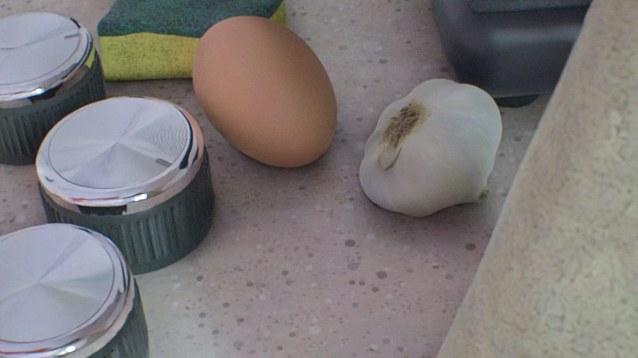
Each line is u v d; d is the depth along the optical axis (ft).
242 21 1.284
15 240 1.097
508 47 1.265
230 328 1.145
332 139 1.362
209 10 1.427
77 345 1.000
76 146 1.202
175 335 1.141
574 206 0.613
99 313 1.021
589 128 0.593
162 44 1.427
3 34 1.375
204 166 1.215
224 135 1.292
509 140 1.347
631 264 0.597
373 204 1.274
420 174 1.160
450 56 1.309
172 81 1.465
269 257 1.219
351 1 1.588
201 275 1.203
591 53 0.587
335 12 1.568
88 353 1.010
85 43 1.352
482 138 1.168
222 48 1.263
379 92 1.427
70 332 1.004
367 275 1.193
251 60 1.249
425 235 1.234
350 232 1.242
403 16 1.554
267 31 1.271
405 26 1.535
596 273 0.614
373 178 1.210
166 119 1.230
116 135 1.213
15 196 1.310
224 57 1.258
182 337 1.139
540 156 0.640
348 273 1.196
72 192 1.151
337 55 1.491
